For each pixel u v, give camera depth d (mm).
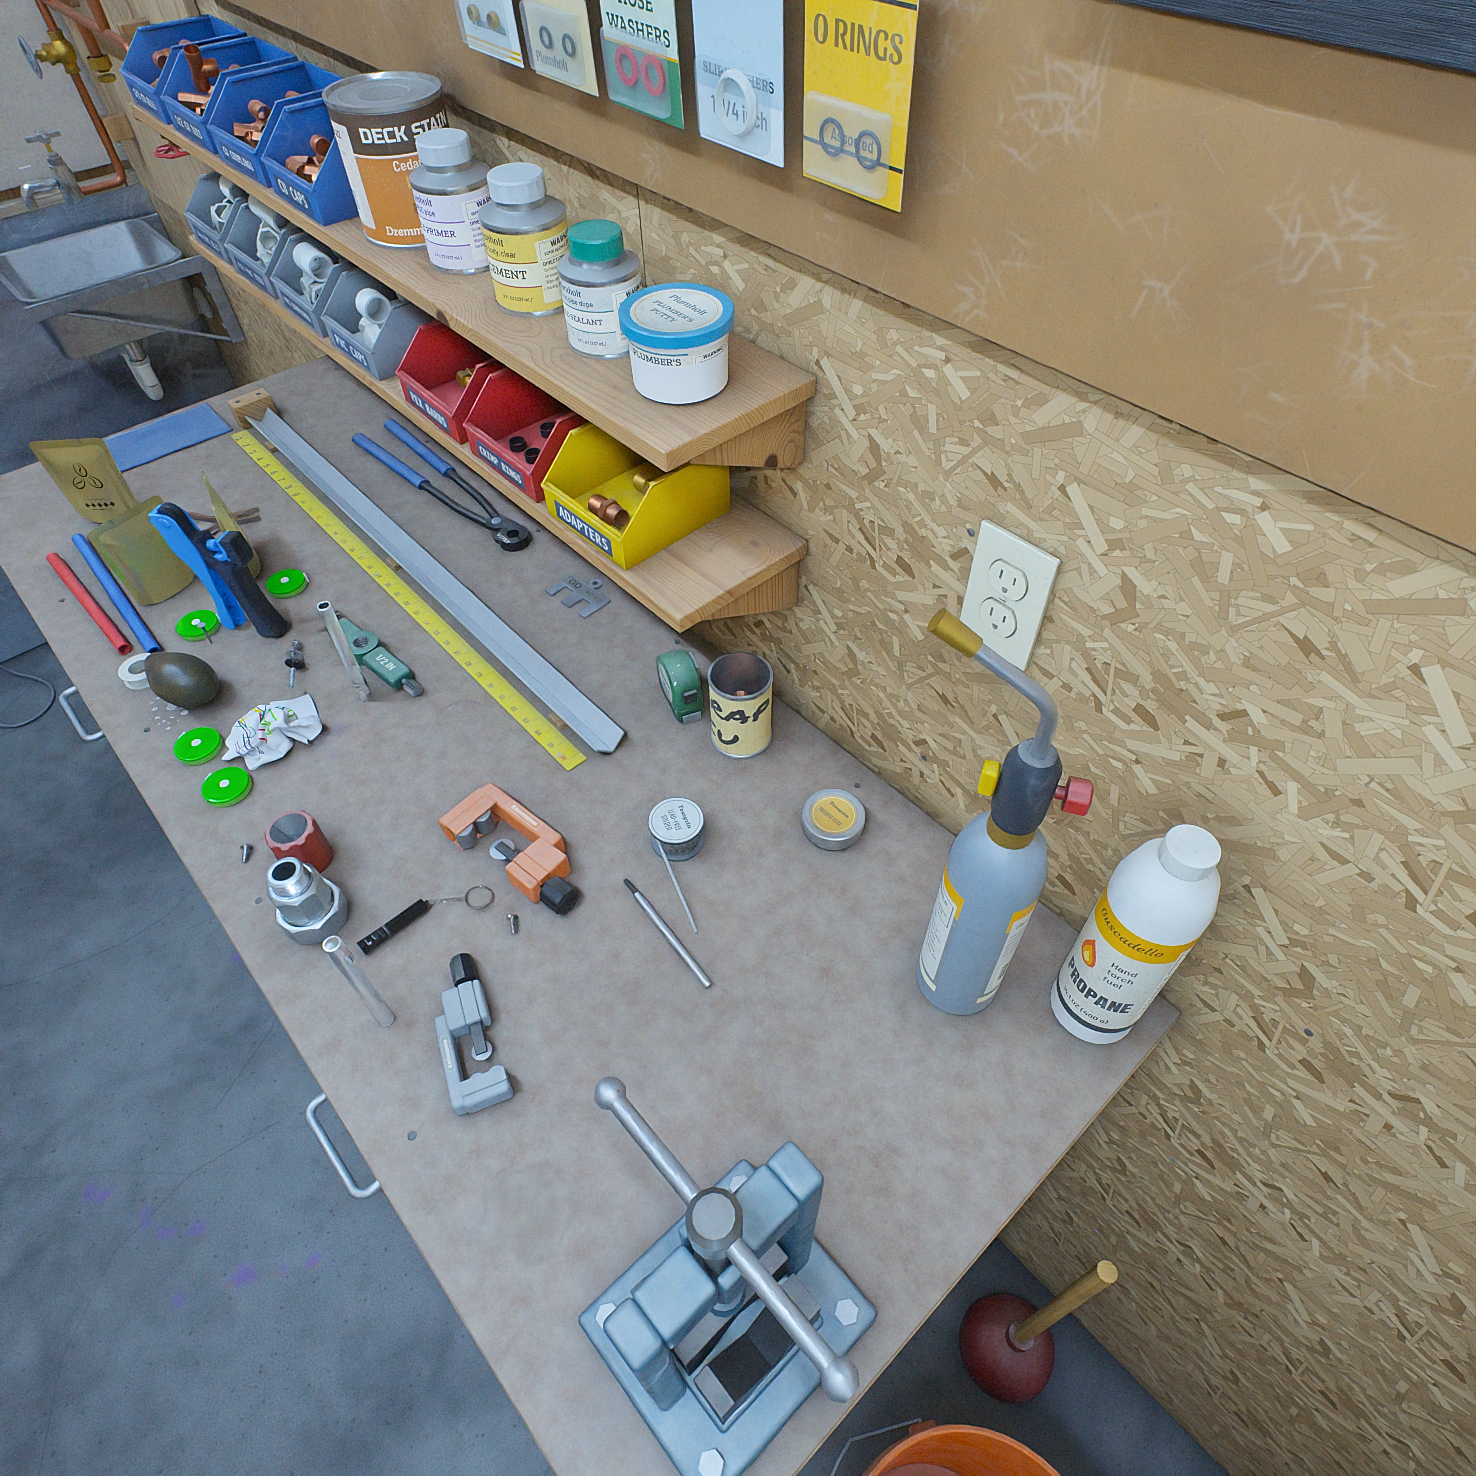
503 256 817
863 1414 1384
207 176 1352
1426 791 572
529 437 1029
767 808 1011
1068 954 895
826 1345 449
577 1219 753
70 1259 1535
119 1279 1515
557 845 958
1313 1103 793
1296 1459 1151
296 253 1185
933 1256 732
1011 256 568
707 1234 471
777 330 788
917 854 970
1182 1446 1354
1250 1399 1159
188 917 1940
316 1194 1591
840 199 642
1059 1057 831
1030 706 797
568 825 1001
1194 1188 1002
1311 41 409
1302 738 616
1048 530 683
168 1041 1770
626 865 968
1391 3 359
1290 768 635
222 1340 1458
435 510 1366
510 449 1010
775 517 932
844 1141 788
